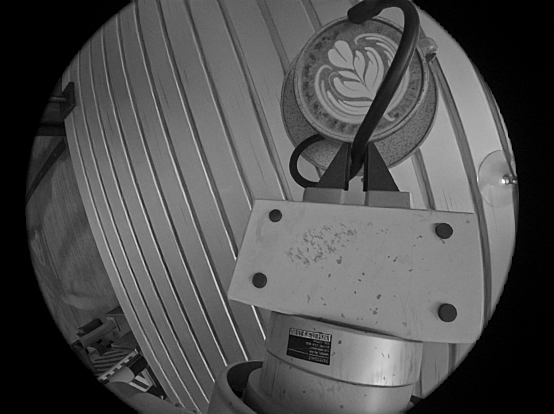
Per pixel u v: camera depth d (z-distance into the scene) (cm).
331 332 6.5
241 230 28.4
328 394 5.8
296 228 9.2
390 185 10.8
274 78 23.8
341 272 7.9
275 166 26.1
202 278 32.0
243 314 30.6
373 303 7.1
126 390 14.8
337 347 6.3
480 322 5.6
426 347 22.6
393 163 19.6
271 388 6.9
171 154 30.5
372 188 11.0
